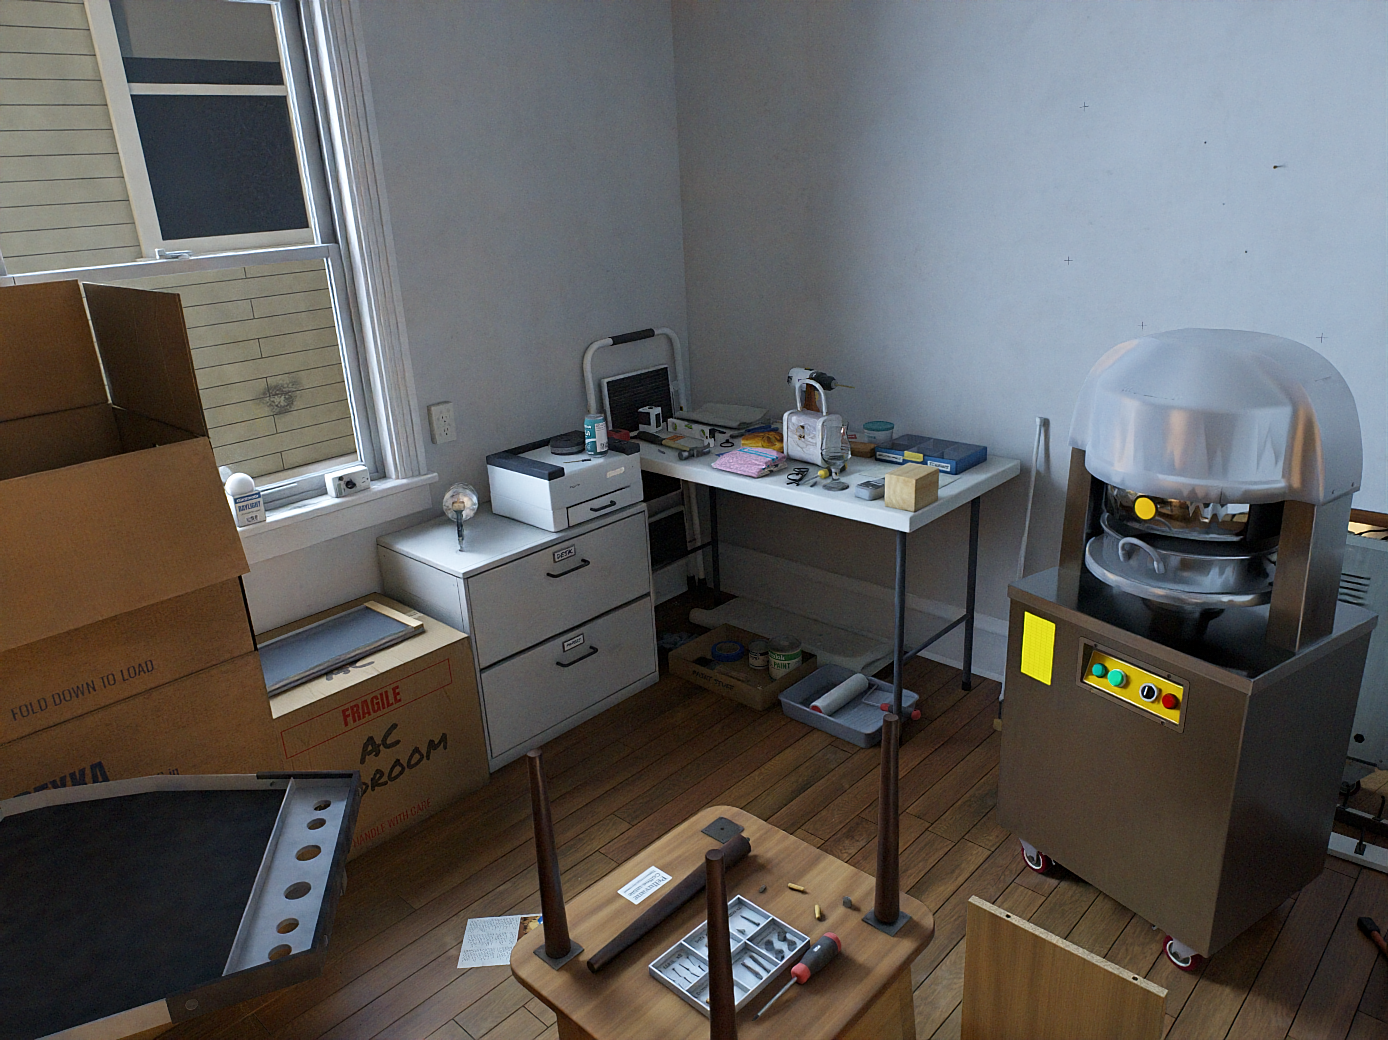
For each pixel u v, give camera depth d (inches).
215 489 71.99
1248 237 92.63
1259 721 69.27
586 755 113.19
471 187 114.88
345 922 89.68
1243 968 79.48
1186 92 92.78
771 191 128.35
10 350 79.63
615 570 118.63
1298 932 82.75
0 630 62.74
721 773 108.50
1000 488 117.70
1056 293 106.54
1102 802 80.24
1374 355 88.45
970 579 117.34
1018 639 84.02
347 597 113.81
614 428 135.79
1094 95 98.36
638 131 131.33
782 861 71.82
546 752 114.20
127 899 51.41
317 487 111.02
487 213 117.12
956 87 107.72
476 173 114.99
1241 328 95.18
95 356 84.12
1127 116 96.83
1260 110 89.16
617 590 119.56
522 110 117.78
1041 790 85.67
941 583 127.32
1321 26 84.45
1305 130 87.28
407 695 98.64
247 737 78.99
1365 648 75.67
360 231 106.00
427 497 118.14
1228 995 77.07
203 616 74.48
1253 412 66.10
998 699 120.08
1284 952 80.82
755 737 114.92
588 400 132.39
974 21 104.40
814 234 125.67
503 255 119.90
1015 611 83.60
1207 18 89.97
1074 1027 55.17
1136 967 80.15
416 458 116.11
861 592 135.61
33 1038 43.21
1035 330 109.29
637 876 71.10
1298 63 86.28
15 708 66.53
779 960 62.74
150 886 52.28
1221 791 70.77
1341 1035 73.16
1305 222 89.20
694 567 156.16
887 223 118.12
